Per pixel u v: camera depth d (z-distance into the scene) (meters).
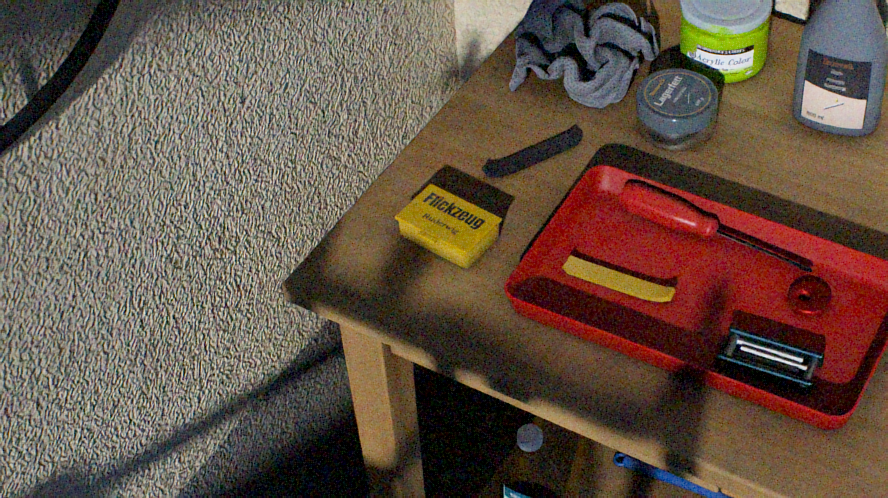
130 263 1.707
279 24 1.791
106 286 1.684
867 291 1.556
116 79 1.575
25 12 1.425
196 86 1.697
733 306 1.548
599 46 1.773
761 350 1.499
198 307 1.855
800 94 1.691
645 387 1.490
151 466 1.887
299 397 2.150
